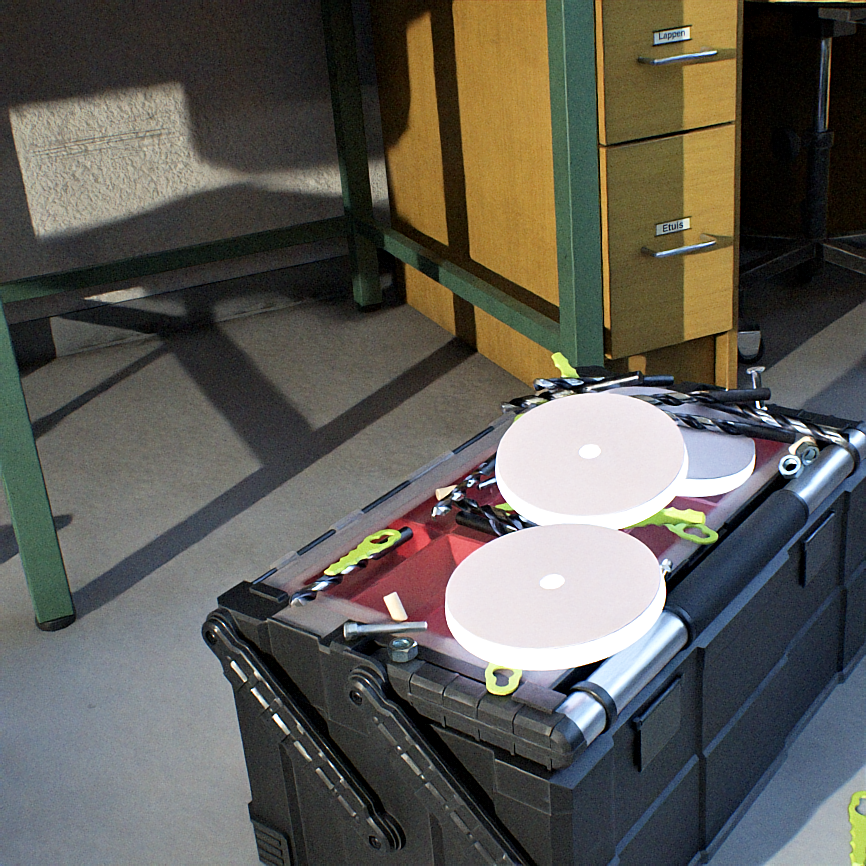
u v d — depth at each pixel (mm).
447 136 1960
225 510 1633
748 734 1041
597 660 846
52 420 1945
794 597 1086
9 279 2123
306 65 2202
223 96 2162
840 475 1099
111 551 1560
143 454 1807
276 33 2162
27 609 1454
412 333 2158
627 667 857
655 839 941
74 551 1568
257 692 945
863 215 2240
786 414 1185
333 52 2083
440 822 866
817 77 1876
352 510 1605
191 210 2208
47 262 2139
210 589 1461
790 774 1105
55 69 2038
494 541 961
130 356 2168
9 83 2018
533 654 842
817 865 1008
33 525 1355
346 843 979
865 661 1241
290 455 1765
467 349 2071
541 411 1086
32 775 1187
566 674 852
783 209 2435
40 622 1398
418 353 2073
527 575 915
